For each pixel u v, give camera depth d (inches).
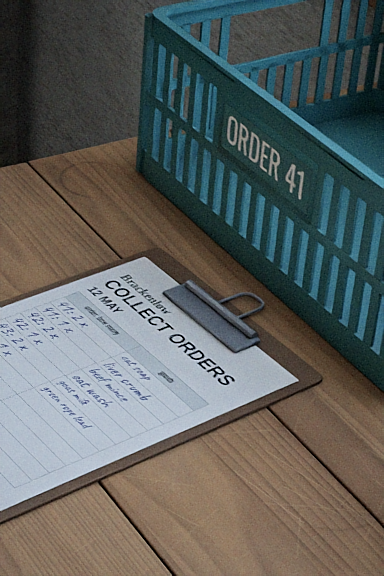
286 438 46.82
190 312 51.34
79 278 52.81
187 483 44.81
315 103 62.44
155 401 47.57
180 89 54.85
